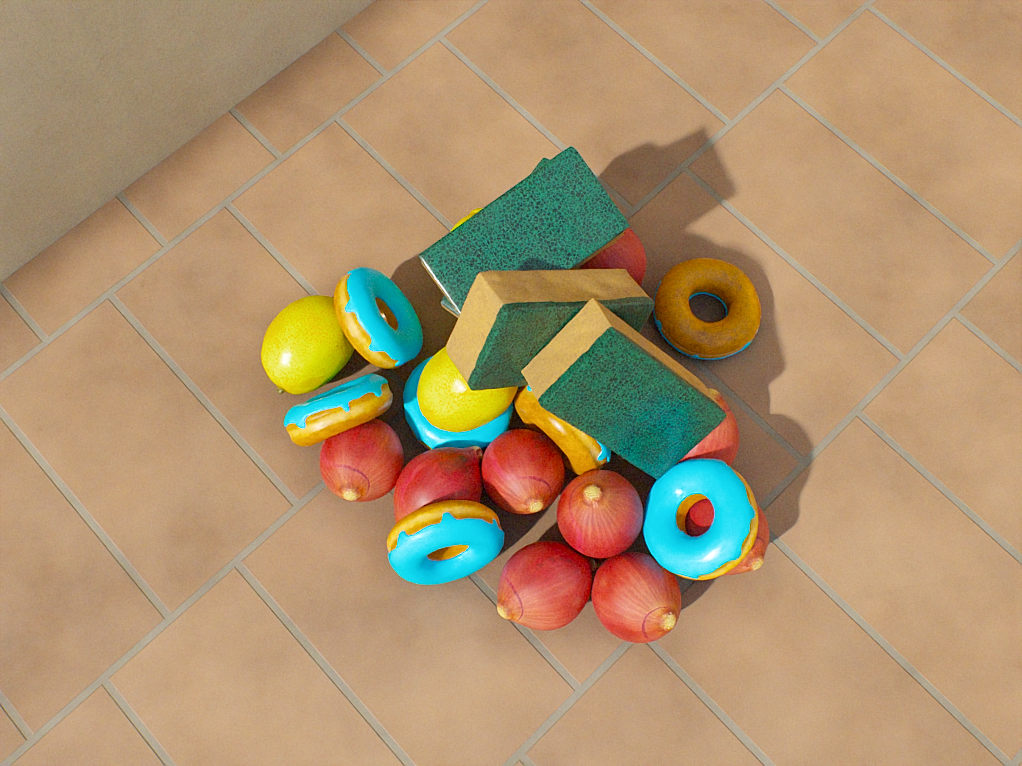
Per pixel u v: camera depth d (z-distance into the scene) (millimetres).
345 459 801
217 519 857
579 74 1002
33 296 925
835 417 885
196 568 844
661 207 953
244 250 940
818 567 842
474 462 822
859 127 981
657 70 1003
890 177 963
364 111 989
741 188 960
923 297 922
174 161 971
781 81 999
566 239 765
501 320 694
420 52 1011
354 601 834
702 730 800
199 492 865
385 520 856
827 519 855
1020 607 831
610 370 711
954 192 957
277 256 938
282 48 981
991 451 874
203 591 837
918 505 859
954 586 837
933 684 811
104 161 915
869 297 922
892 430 881
